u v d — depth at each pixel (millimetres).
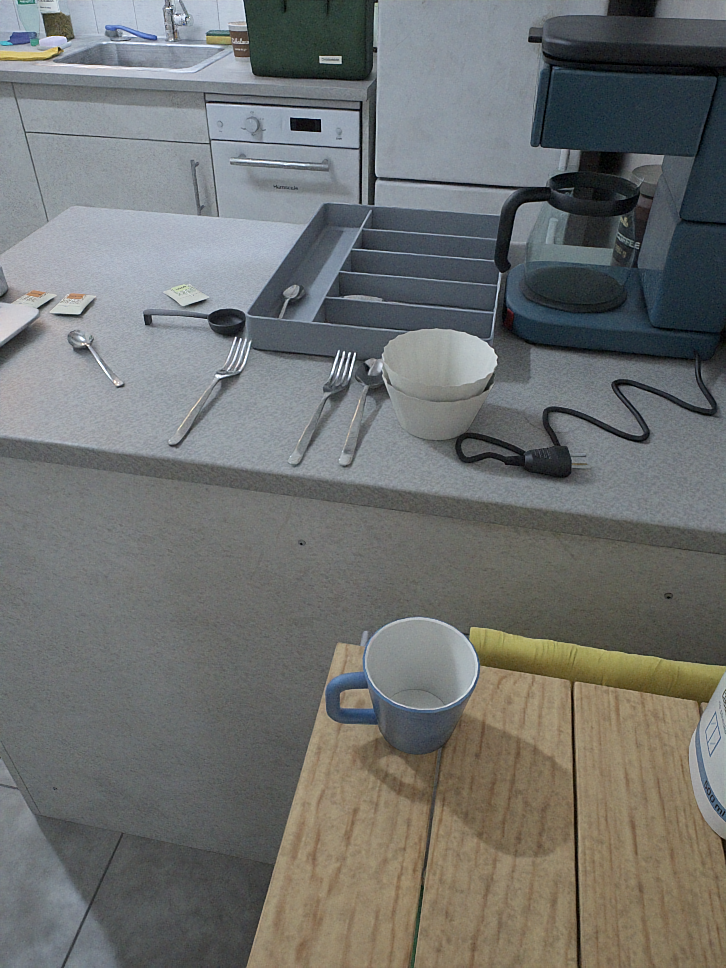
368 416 785
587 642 789
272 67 2061
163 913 1238
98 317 955
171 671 981
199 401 789
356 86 2005
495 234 1144
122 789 1231
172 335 920
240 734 1047
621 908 431
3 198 2435
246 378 842
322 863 449
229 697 993
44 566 893
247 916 1236
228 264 1088
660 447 746
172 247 1135
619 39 704
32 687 1079
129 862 1302
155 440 749
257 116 2102
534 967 407
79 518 826
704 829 467
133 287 1025
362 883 441
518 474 711
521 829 466
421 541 745
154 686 1013
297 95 2024
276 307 970
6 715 1149
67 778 1246
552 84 720
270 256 1111
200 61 2477
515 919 426
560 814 474
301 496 724
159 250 1126
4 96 2224
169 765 1146
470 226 1144
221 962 1183
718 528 654
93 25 2587
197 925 1224
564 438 757
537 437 758
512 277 963
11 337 883
